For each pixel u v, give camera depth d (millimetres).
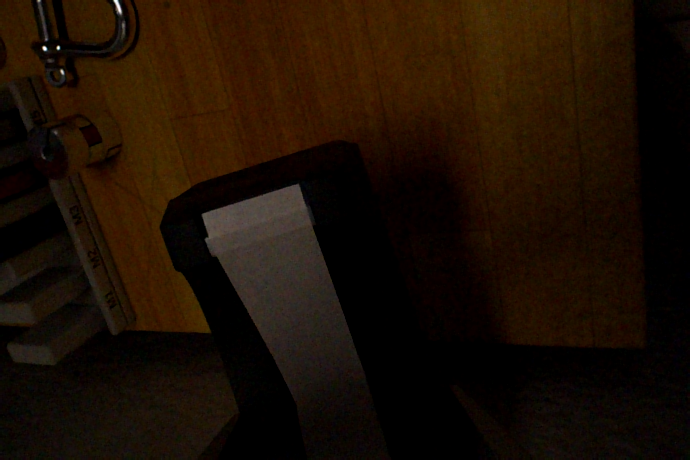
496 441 120
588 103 229
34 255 340
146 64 303
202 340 408
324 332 130
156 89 307
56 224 349
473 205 265
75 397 374
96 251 363
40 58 306
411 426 154
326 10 254
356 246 134
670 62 855
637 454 236
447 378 308
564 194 247
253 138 296
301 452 154
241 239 107
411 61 249
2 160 325
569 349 308
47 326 372
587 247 253
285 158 158
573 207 248
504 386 292
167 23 287
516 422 267
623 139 229
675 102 649
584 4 215
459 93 247
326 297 122
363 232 129
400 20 243
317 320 127
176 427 321
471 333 294
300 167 125
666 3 917
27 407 376
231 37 277
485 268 276
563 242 256
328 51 261
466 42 237
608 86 224
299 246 110
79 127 306
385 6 243
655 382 271
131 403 353
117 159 338
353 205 109
